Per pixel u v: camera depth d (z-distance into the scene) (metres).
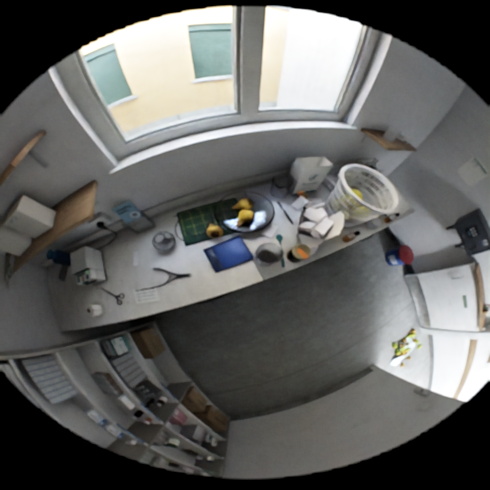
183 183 0.646
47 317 0.452
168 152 0.433
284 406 0.972
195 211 0.764
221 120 0.436
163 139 0.431
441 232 0.993
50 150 0.186
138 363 0.781
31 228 0.264
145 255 0.689
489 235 0.392
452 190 0.711
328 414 0.625
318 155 0.745
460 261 0.812
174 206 0.760
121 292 0.621
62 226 0.331
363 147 0.743
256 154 0.622
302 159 0.624
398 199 0.514
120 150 0.387
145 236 0.722
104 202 0.524
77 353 0.482
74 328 0.515
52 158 0.214
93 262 0.583
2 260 0.250
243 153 0.593
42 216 0.282
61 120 0.131
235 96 0.358
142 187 0.560
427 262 1.256
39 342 0.274
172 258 0.687
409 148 0.542
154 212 0.736
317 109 0.474
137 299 0.613
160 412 0.483
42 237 0.316
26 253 0.290
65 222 0.336
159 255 0.691
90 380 0.386
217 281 0.657
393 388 0.586
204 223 0.746
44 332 0.360
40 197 0.288
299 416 0.724
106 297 0.606
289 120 0.509
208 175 0.658
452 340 0.738
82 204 0.358
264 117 0.470
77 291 0.600
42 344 0.285
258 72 0.251
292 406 0.937
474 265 0.591
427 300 1.183
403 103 0.327
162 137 0.420
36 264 0.540
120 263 0.670
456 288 0.791
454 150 0.475
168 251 0.698
